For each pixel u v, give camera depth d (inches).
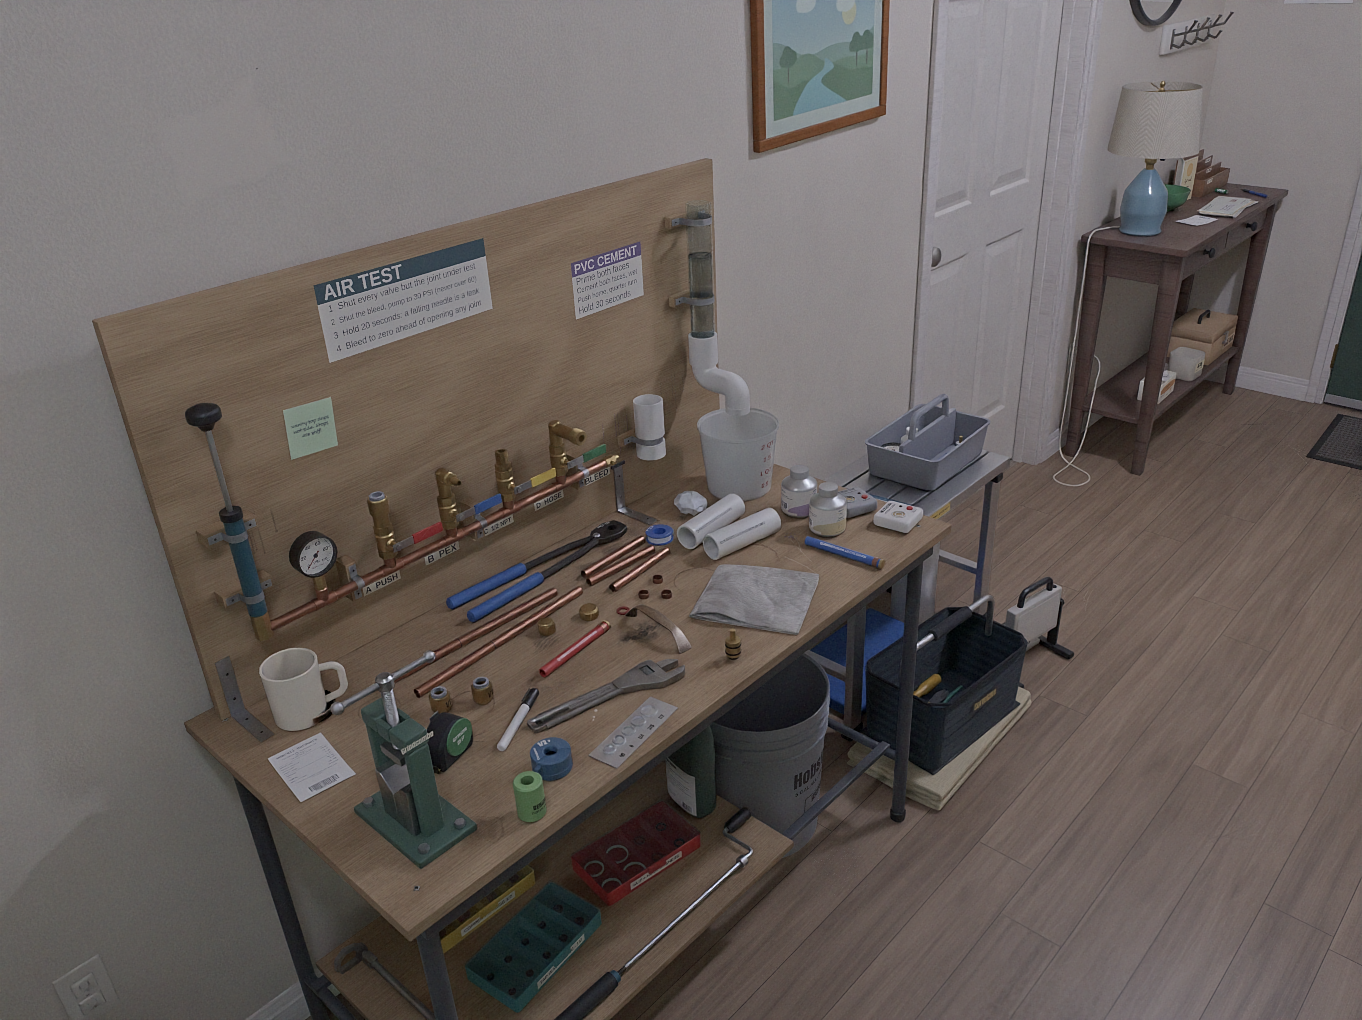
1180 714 103.03
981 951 80.65
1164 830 90.26
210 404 54.84
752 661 65.65
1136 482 144.54
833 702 105.45
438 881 51.50
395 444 66.16
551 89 70.50
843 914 84.28
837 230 98.94
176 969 69.22
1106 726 102.05
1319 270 157.28
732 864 79.12
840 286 102.00
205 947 70.41
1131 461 150.01
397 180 64.18
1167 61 143.35
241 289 56.06
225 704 62.73
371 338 62.67
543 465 76.03
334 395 62.00
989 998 77.12
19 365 52.02
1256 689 105.71
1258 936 80.56
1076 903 84.11
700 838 81.52
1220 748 98.63
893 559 75.23
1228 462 148.39
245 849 70.47
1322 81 148.10
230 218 57.49
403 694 64.39
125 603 59.52
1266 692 105.24
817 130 91.25
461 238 65.24
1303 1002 75.53
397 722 51.78
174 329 54.11
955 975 78.94
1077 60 125.63
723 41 80.85
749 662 65.58
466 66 65.32
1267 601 118.79
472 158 67.60
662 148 79.49
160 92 53.05
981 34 113.66
